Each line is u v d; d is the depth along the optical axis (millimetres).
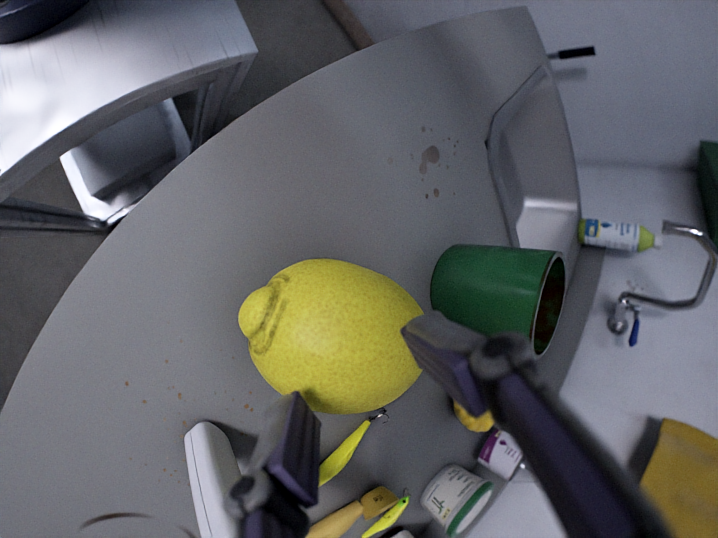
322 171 147
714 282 251
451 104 189
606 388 360
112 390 110
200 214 119
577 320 457
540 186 505
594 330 441
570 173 425
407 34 150
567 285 506
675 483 151
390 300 106
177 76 182
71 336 94
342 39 938
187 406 135
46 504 86
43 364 87
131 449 119
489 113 221
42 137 127
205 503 87
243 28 191
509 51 229
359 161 158
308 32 854
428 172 191
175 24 156
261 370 107
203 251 124
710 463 120
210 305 132
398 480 273
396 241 188
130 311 110
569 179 437
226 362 143
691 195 358
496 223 260
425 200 195
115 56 139
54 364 90
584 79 502
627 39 287
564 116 368
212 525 78
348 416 202
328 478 182
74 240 642
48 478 88
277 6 746
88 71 130
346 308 96
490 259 175
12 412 76
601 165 676
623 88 416
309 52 889
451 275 197
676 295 323
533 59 269
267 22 757
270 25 768
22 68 87
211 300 131
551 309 187
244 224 132
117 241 100
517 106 245
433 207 201
